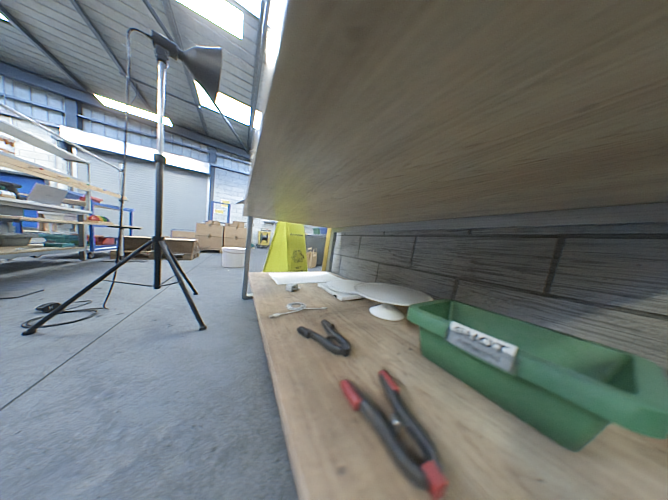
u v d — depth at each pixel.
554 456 0.216
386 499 0.167
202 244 3.560
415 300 0.562
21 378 0.460
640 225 0.378
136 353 0.585
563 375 0.207
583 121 0.154
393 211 0.597
